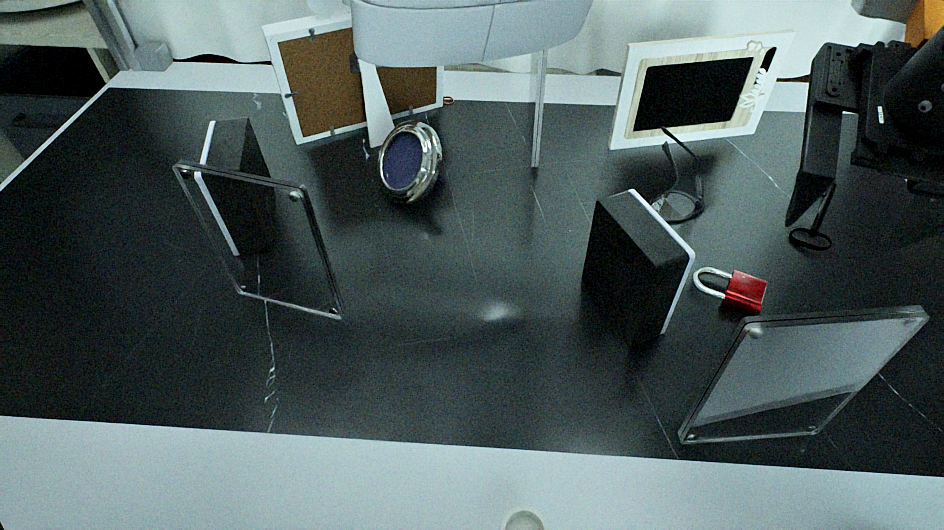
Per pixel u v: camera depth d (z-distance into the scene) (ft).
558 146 2.618
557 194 2.378
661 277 1.588
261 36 3.097
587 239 2.189
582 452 1.592
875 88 1.122
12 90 5.039
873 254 2.132
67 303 1.969
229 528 1.455
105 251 2.146
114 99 2.908
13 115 4.784
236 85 3.011
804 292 2.002
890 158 1.086
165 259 2.116
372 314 1.935
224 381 1.752
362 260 2.112
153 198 2.361
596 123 2.751
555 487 1.527
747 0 2.818
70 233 2.214
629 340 1.826
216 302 1.972
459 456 1.588
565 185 2.419
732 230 2.224
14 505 1.495
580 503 1.498
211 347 1.841
